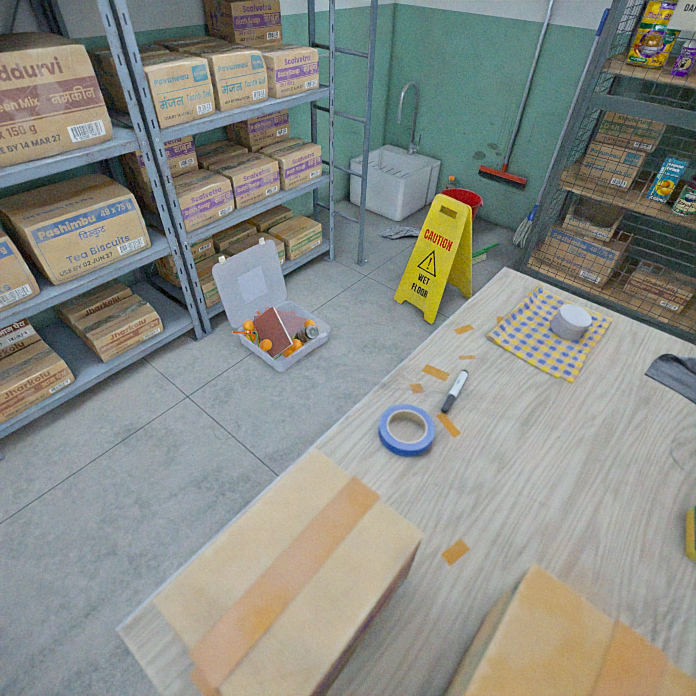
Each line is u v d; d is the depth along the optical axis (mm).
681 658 612
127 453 1719
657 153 2358
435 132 3127
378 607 563
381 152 3355
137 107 1463
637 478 816
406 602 652
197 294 2056
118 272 1698
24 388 1662
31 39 1327
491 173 2974
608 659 437
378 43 2895
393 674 588
